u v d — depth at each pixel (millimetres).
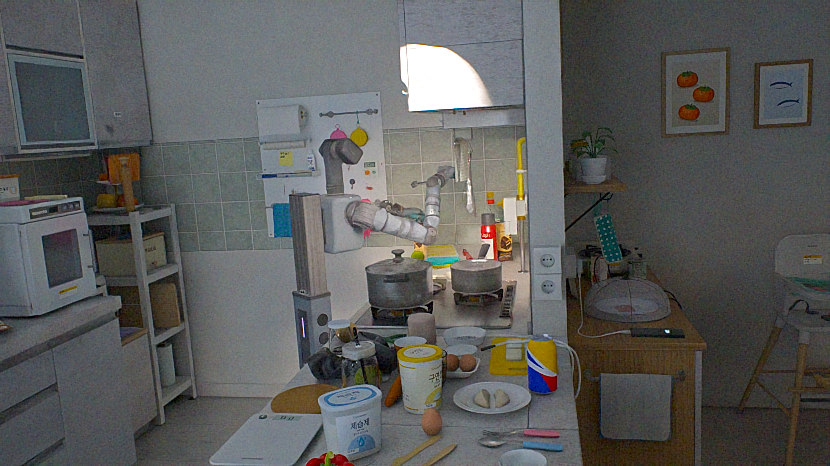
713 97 3089
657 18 3095
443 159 3388
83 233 2666
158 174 3695
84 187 3591
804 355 2742
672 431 2009
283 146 3422
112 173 3380
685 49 3095
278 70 3470
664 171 3201
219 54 3515
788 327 3214
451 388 1560
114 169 3392
